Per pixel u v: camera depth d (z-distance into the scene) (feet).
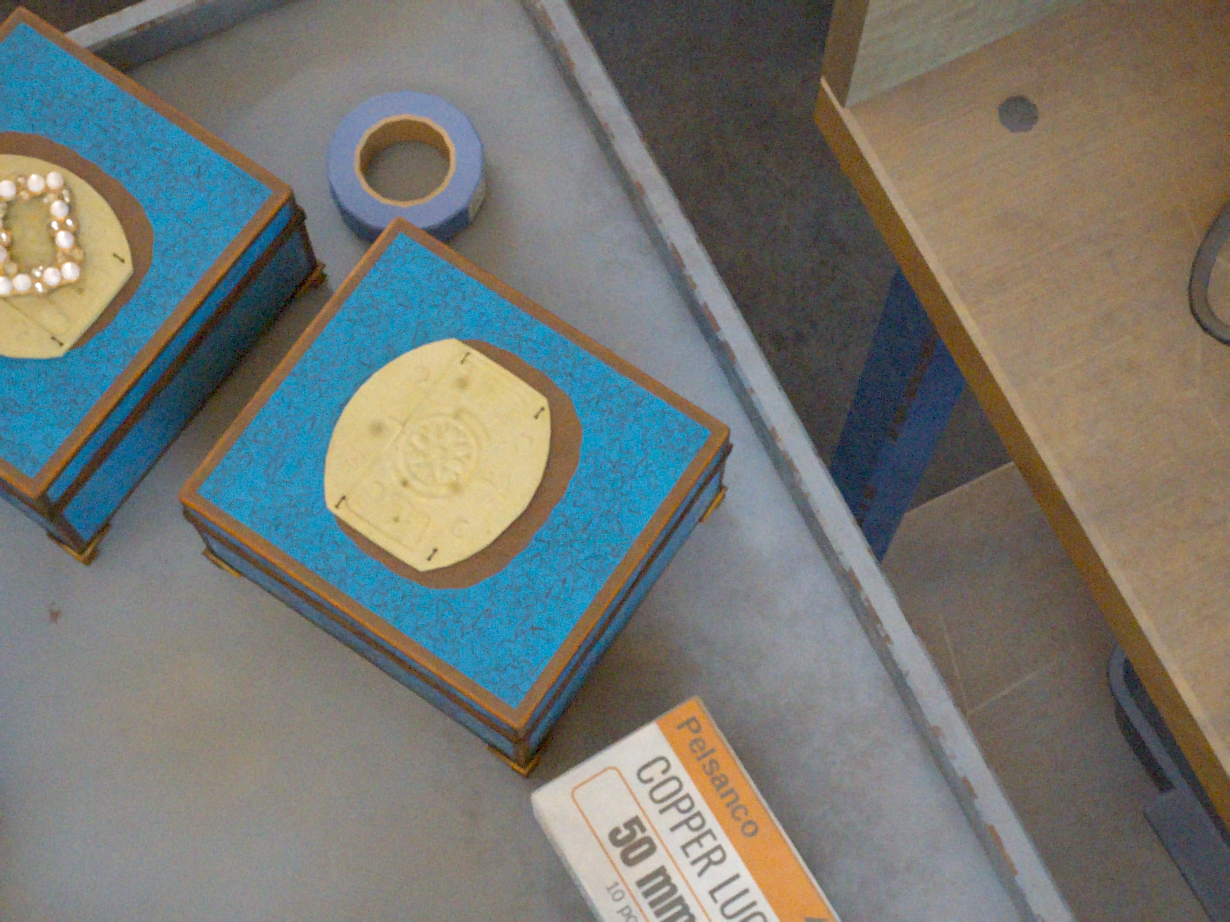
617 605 2.385
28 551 2.605
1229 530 2.506
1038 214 2.631
